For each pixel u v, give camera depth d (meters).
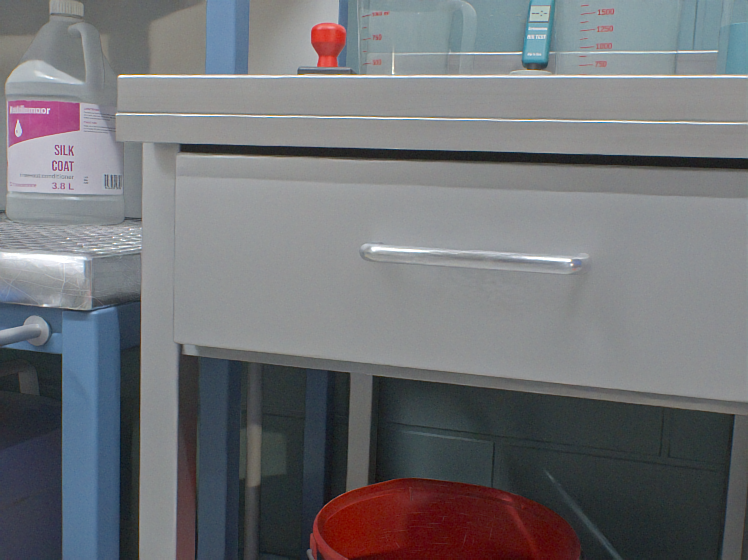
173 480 0.681
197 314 0.640
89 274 0.677
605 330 0.552
